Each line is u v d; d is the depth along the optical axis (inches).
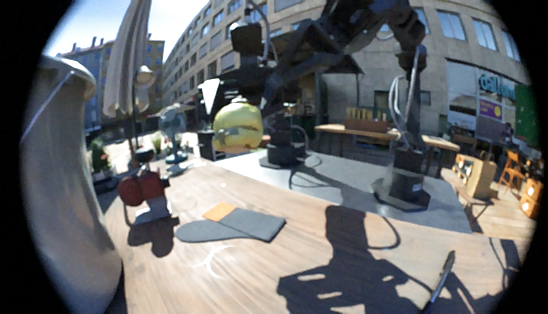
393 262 5.83
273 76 5.58
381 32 179.75
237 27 6.51
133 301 2.89
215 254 7.37
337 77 265.01
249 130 5.29
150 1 18.94
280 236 9.09
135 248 6.18
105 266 2.84
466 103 181.54
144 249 6.39
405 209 11.80
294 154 27.80
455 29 81.33
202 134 37.75
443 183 15.59
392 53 184.51
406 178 12.80
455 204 10.39
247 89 8.87
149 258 5.88
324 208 11.83
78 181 2.65
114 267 3.48
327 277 5.93
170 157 24.65
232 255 7.45
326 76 277.94
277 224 9.92
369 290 4.70
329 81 277.55
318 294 5.07
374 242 7.63
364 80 235.18
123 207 10.07
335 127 68.07
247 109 5.18
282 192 14.70
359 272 5.85
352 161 27.93
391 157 122.53
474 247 3.65
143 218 9.11
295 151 30.54
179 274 5.53
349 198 15.75
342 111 280.01
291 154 26.87
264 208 12.18
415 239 6.83
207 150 37.86
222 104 7.98
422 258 5.28
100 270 2.38
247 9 6.15
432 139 44.36
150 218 9.32
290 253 7.70
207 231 9.09
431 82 157.18
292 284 5.73
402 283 4.40
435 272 4.02
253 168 25.88
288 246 8.24
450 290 2.52
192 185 16.05
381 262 6.08
